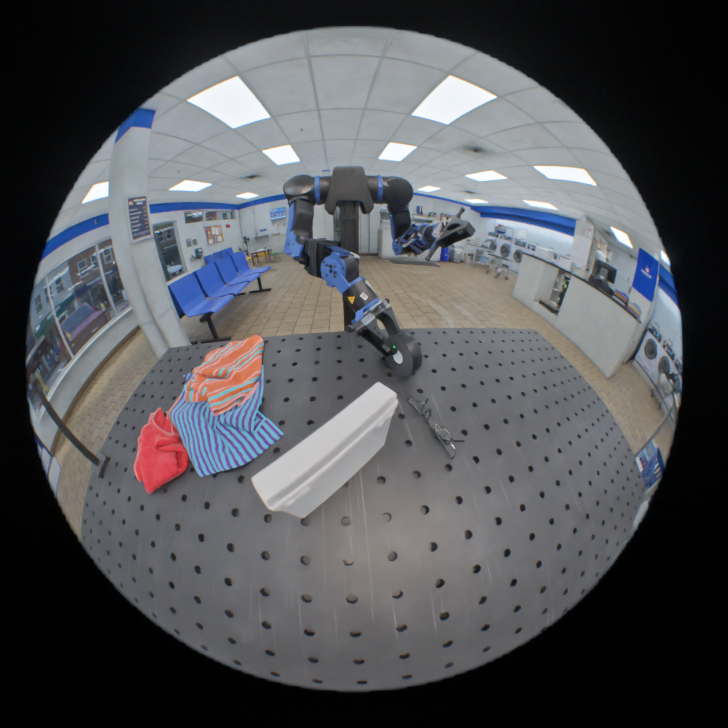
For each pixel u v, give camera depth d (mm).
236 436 265
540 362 404
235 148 1623
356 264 353
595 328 1406
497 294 3322
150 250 901
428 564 132
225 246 6080
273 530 167
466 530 157
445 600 88
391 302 2641
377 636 59
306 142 2074
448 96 596
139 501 132
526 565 86
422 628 61
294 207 443
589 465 152
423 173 3816
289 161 2880
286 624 67
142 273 875
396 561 140
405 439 275
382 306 390
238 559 126
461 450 250
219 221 5286
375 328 334
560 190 1445
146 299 972
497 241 6092
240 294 3245
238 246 6942
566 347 1804
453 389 350
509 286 4085
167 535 114
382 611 89
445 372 389
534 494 164
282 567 130
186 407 274
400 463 244
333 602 100
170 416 243
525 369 385
